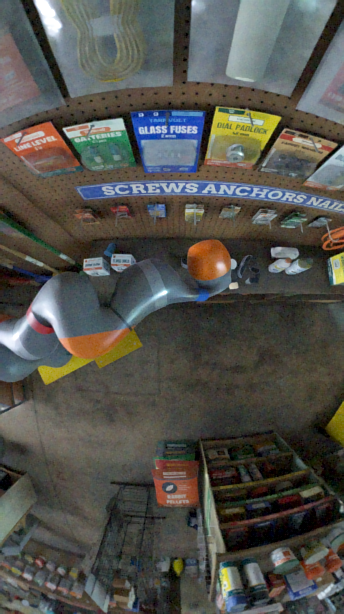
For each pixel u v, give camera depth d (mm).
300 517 709
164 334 1893
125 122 355
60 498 1596
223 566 477
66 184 549
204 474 1362
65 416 1747
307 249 1096
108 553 888
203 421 1824
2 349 527
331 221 790
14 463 1605
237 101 305
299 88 246
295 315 1976
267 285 1060
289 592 343
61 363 900
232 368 1892
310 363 1934
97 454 1720
